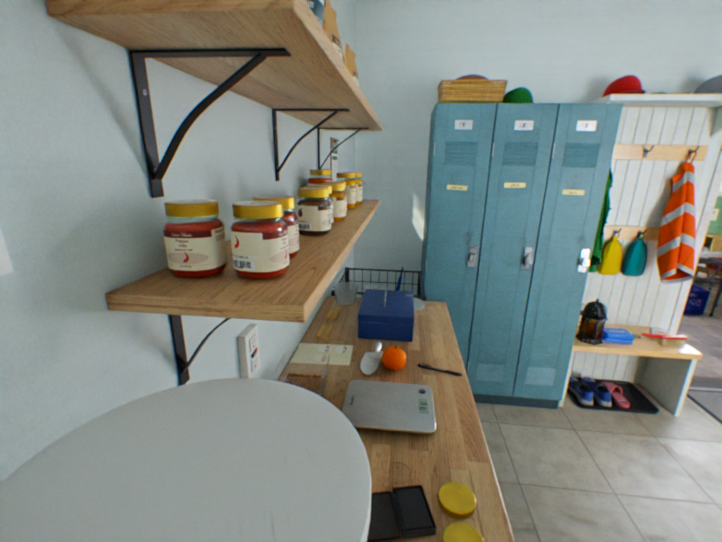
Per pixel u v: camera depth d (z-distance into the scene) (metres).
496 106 1.892
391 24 2.212
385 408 0.917
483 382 2.342
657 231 2.349
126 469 0.269
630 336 2.278
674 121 2.178
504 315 2.196
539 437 2.133
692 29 2.056
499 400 2.412
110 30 0.378
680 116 2.167
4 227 0.317
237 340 0.789
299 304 0.403
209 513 0.237
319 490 0.255
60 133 0.364
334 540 0.221
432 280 2.183
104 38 0.403
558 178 1.942
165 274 0.499
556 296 2.128
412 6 2.173
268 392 0.362
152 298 0.419
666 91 2.155
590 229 1.999
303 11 0.344
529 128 1.887
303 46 0.419
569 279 2.091
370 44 2.256
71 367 0.390
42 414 0.360
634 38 2.098
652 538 1.563
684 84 2.135
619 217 2.367
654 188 2.295
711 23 2.039
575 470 1.906
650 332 2.397
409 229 2.561
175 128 0.545
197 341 0.633
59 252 0.370
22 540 0.218
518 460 1.964
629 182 2.301
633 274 2.390
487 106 1.881
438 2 2.153
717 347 3.251
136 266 0.478
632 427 2.229
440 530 0.635
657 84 2.150
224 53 0.441
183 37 0.395
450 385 1.052
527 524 1.614
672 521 1.640
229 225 0.729
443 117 1.919
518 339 2.231
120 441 0.296
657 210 2.330
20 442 0.340
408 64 2.264
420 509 0.656
